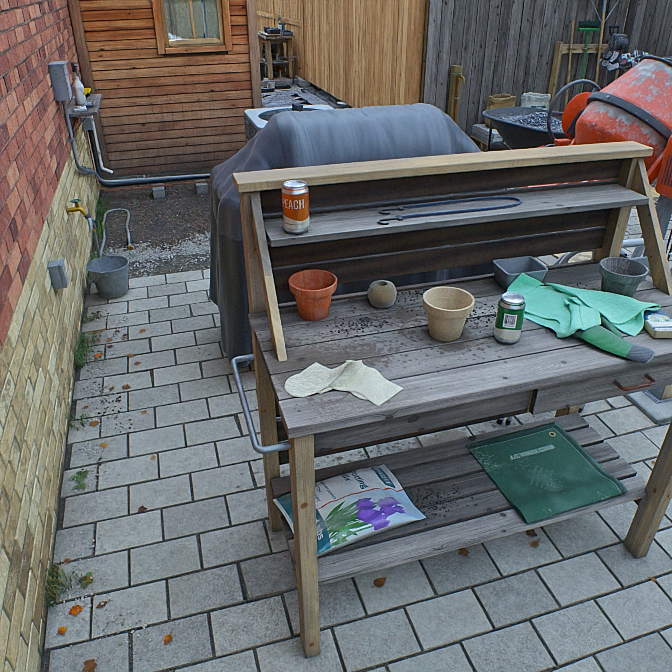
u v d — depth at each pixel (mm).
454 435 2565
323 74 9584
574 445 2103
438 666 1704
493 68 6479
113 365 3032
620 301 1615
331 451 2060
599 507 1871
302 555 1477
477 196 1712
